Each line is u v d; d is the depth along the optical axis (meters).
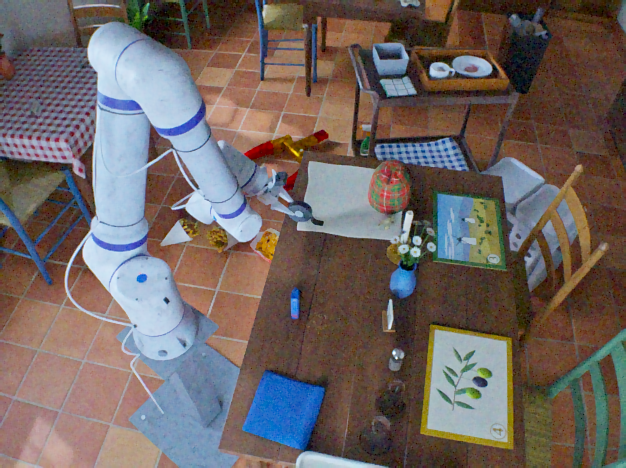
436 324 1.456
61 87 2.307
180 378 1.589
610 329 2.280
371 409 1.286
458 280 1.561
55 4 2.863
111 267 1.310
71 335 2.249
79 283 2.447
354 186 1.837
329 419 1.268
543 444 1.497
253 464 1.413
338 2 2.905
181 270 2.508
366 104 3.467
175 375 1.602
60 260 2.542
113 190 1.193
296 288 1.402
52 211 2.780
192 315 1.465
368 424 1.260
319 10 3.005
